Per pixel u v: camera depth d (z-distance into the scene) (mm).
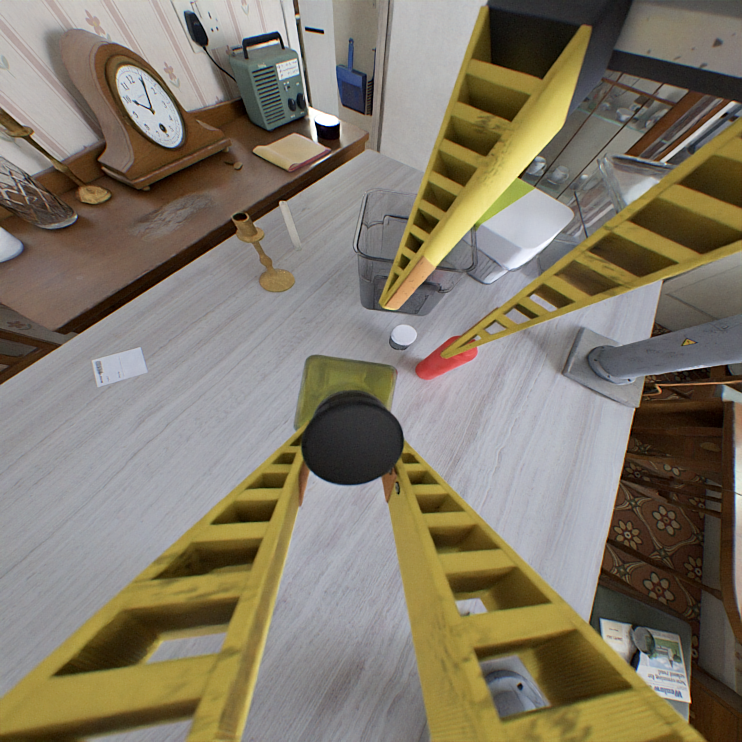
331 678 281
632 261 62
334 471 58
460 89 67
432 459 390
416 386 437
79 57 422
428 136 1326
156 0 513
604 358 464
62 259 484
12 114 458
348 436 58
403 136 1380
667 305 1594
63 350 392
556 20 52
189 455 354
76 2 444
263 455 365
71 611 279
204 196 597
